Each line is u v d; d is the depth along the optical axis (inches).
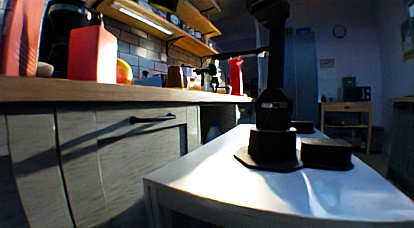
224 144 22.10
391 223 4.70
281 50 15.58
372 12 79.44
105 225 10.86
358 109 78.93
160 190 11.21
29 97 6.63
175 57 54.19
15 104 6.77
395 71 65.20
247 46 212.59
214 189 10.17
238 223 8.46
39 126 7.57
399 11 52.20
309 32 90.17
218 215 9.04
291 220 7.04
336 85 97.94
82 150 9.94
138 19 34.80
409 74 53.32
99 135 11.14
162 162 17.66
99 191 10.82
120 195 12.74
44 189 7.49
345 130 95.87
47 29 17.42
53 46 16.00
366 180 8.86
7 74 5.71
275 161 13.72
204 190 10.07
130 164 13.90
